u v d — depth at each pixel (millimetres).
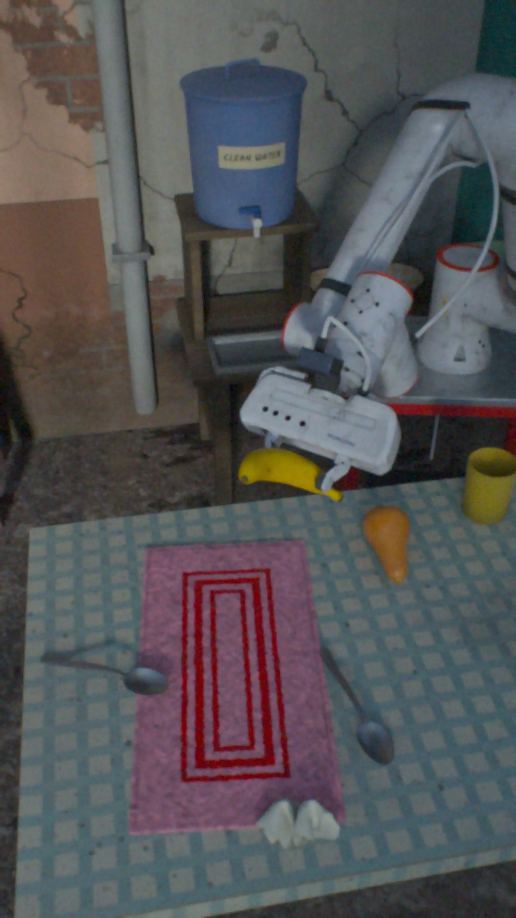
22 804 963
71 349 2545
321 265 2530
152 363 2565
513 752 1013
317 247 2494
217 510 1352
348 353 1067
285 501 1368
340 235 2484
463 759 1006
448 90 1251
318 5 2109
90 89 2131
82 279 2421
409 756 1009
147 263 2431
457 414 1660
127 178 2203
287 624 1163
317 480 1044
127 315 2445
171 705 1061
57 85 2112
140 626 1166
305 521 1331
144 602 1194
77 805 962
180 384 2685
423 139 1262
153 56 2112
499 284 1580
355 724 1044
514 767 998
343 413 1063
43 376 2583
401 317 1106
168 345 2595
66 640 1147
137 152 2243
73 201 2285
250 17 2098
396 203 1248
